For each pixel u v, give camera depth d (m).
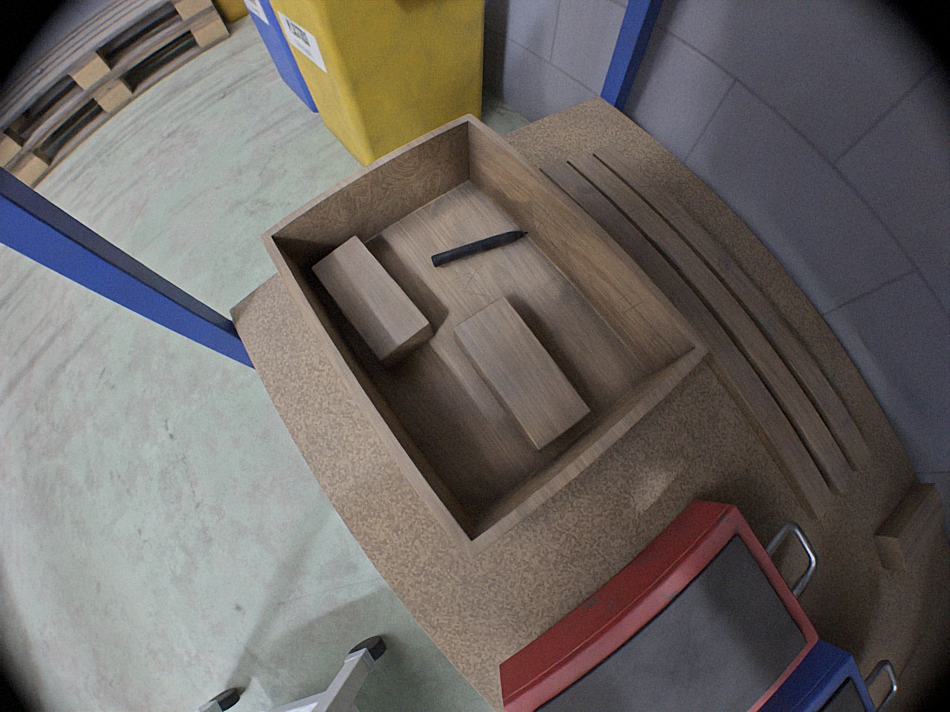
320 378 0.425
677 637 0.260
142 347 0.697
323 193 0.352
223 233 0.770
